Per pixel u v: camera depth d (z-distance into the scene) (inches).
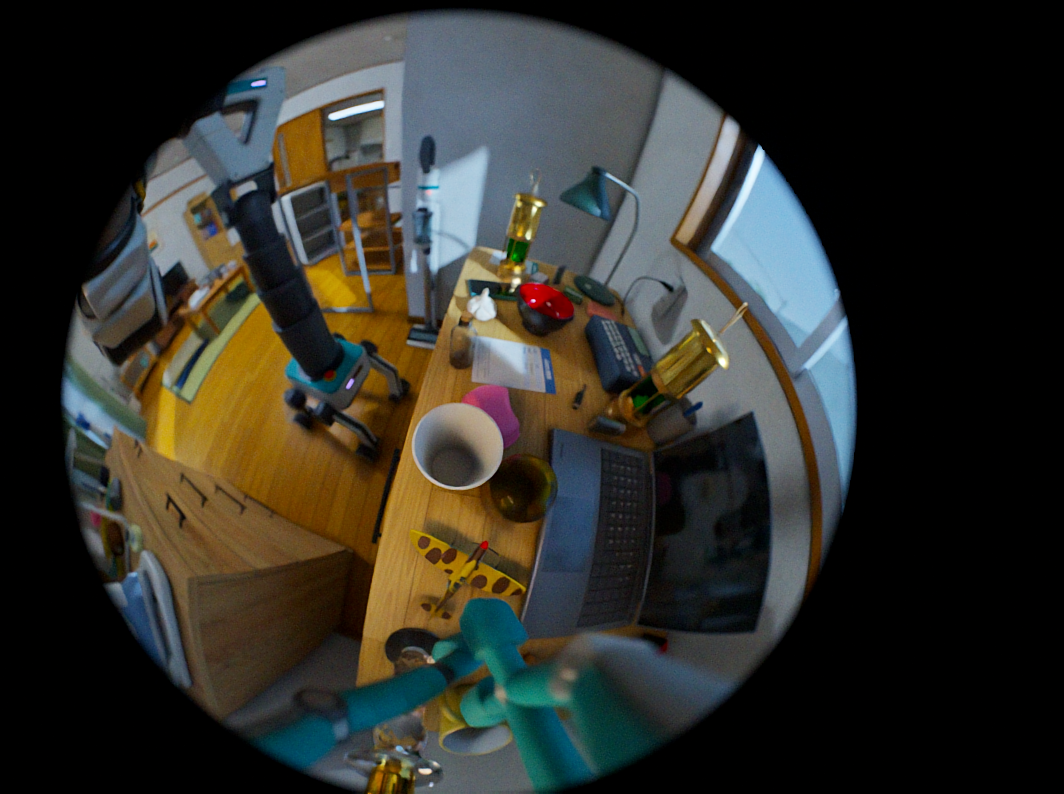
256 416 38.44
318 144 39.78
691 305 11.62
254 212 8.10
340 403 28.25
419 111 12.21
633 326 19.97
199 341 42.19
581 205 10.53
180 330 51.93
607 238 25.52
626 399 12.27
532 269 22.40
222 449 33.20
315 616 16.09
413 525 9.73
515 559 9.23
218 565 6.39
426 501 10.35
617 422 11.77
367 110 55.43
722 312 8.12
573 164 16.86
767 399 4.50
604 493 10.48
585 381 14.88
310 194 52.48
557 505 10.14
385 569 8.51
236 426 36.46
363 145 101.05
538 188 22.36
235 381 41.95
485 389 11.61
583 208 10.62
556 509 10.04
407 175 22.96
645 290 18.33
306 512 31.44
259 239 10.33
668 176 8.10
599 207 10.09
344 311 55.40
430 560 8.43
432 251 34.59
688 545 6.26
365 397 43.41
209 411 36.70
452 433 10.01
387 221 48.70
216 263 60.10
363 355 29.59
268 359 46.09
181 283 42.42
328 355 25.57
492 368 14.49
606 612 7.05
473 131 15.39
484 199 26.05
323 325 22.80
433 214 24.68
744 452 4.89
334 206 59.55
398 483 10.64
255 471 32.89
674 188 8.31
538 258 33.91
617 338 14.56
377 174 35.50
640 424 11.72
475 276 20.10
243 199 6.53
